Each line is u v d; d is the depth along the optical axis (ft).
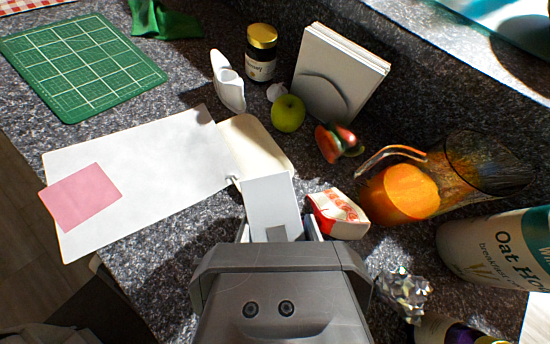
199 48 1.747
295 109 1.305
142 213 1.119
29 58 1.448
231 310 0.324
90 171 1.178
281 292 0.352
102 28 1.671
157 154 1.279
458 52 1.052
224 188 1.244
